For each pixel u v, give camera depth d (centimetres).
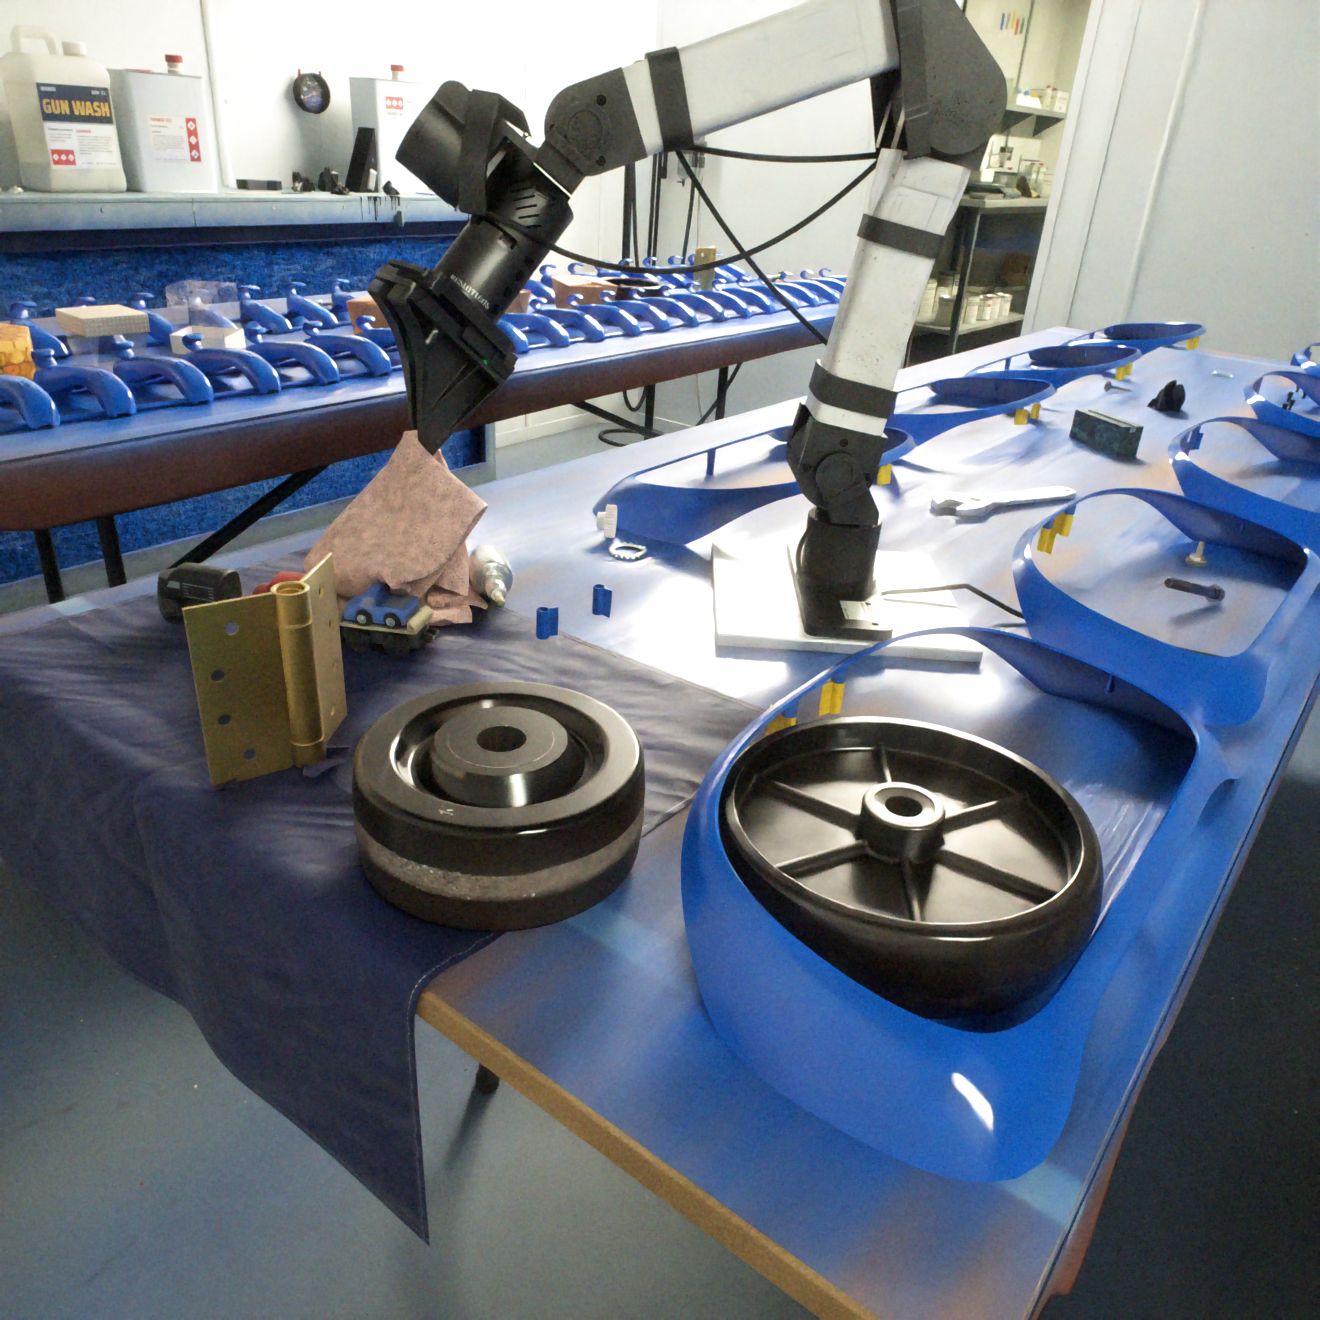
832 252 364.2
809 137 355.6
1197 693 74.9
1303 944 168.8
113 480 120.7
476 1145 126.3
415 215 301.0
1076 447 144.7
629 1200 121.0
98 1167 120.6
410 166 72.1
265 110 286.3
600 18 370.9
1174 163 293.1
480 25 332.0
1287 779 214.8
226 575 76.3
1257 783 67.7
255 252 271.9
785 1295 112.2
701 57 69.0
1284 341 291.1
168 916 62.7
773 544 99.0
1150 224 301.7
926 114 69.0
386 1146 53.7
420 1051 138.5
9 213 220.3
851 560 85.3
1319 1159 132.0
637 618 84.8
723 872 47.7
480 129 70.1
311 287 287.9
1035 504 119.6
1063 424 156.9
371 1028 50.1
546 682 73.9
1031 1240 38.1
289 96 290.4
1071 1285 43.9
